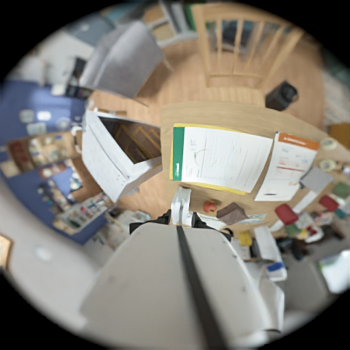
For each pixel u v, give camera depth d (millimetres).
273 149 150
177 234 61
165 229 71
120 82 259
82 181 1416
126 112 868
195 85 492
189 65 321
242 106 130
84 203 1473
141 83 382
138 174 279
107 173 288
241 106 131
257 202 257
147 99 702
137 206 2216
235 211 244
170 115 206
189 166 262
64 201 950
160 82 529
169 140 253
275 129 124
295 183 151
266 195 222
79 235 1173
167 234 61
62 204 884
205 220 400
